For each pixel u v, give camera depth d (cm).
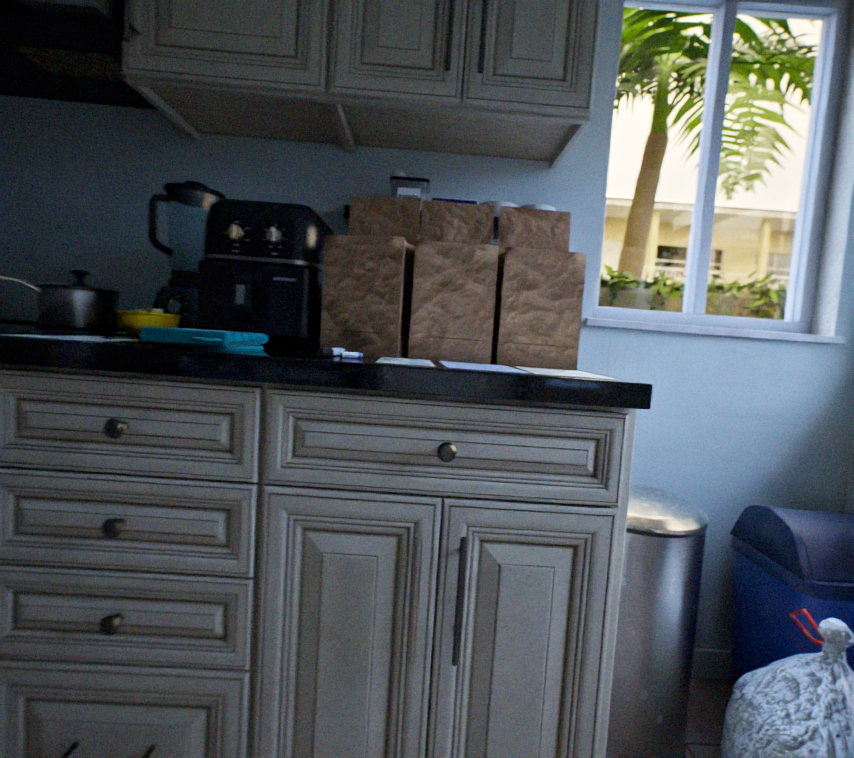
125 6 97.8
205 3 102.4
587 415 76.8
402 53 104.2
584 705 79.8
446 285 100.0
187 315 115.1
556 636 79.6
